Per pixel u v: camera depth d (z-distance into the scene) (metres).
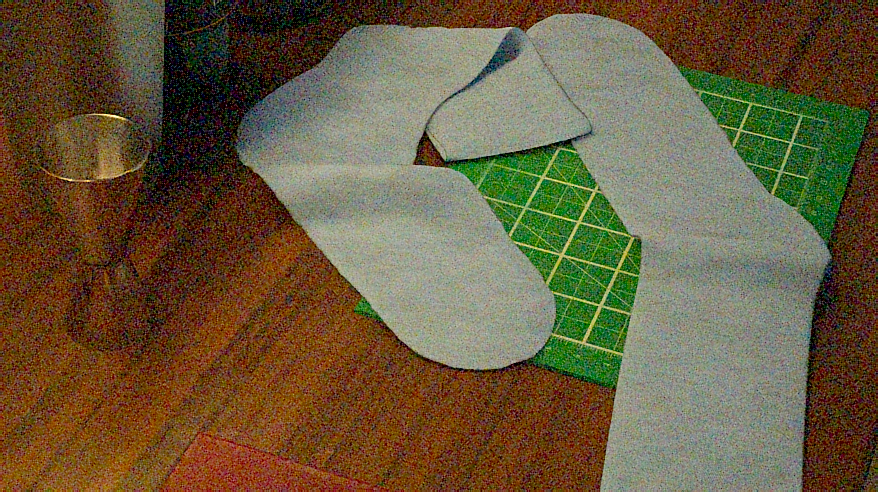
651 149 0.769
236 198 0.735
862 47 0.855
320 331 0.668
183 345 0.659
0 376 0.641
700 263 0.687
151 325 0.663
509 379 0.651
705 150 0.770
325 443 0.620
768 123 0.793
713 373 0.651
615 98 0.801
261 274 0.695
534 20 0.864
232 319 0.672
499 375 0.652
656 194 0.742
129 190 0.612
